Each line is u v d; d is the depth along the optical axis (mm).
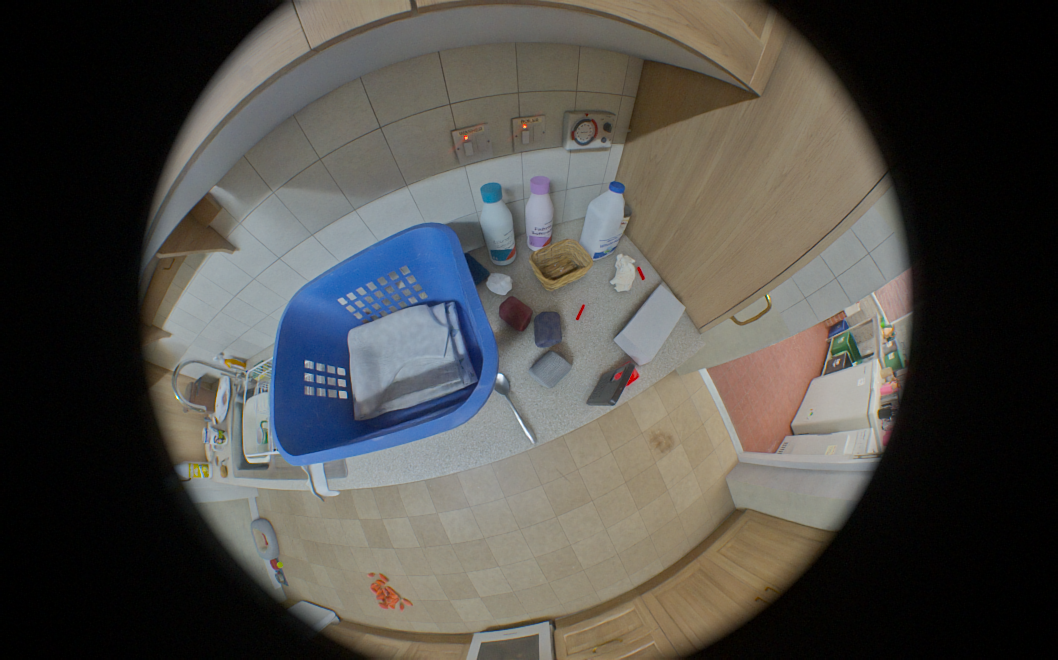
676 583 390
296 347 315
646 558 643
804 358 1109
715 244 367
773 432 879
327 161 255
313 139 205
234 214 177
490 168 451
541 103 341
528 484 997
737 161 231
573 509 899
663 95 288
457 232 584
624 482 955
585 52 246
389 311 511
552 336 460
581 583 604
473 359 490
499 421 423
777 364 1155
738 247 310
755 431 933
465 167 423
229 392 363
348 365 460
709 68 122
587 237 575
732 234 314
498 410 435
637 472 976
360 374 389
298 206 282
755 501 528
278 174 204
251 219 217
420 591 531
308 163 233
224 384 380
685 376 1247
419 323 489
